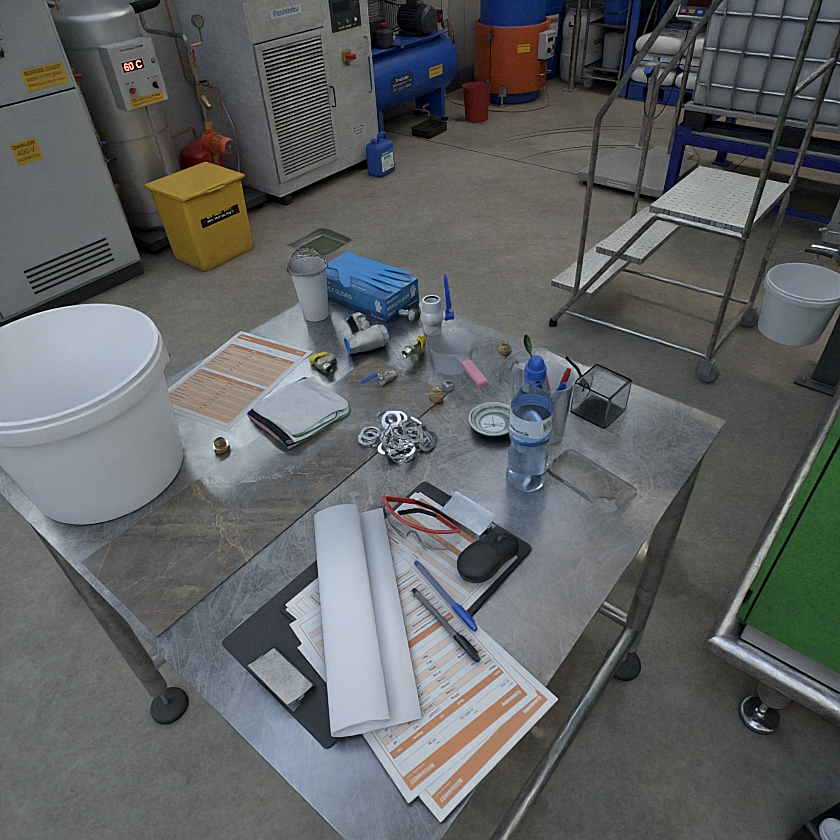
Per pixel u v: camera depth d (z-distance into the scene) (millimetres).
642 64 5665
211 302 3467
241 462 1199
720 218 2422
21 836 1580
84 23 3226
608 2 5630
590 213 4100
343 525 1028
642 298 3314
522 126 5431
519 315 3243
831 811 1432
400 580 984
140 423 1041
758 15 3276
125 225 3513
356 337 1421
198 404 1337
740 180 2680
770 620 1507
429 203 4322
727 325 3099
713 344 2663
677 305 3251
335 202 4401
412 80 5074
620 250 2700
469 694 847
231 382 1388
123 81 3351
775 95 3430
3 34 2776
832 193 4172
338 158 4560
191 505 1124
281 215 4277
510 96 5866
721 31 3406
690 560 2101
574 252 3718
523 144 5101
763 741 1673
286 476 1167
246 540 1061
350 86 4389
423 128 5462
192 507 1120
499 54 5622
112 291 3603
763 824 1533
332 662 862
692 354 2937
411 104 5898
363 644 872
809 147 3494
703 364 2728
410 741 805
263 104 3921
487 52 5672
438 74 5278
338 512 1049
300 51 3959
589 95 6016
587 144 5039
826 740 1669
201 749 1718
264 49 3766
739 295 3297
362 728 815
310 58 4056
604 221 4005
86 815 1609
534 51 5625
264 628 937
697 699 1762
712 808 1563
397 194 4459
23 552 2242
